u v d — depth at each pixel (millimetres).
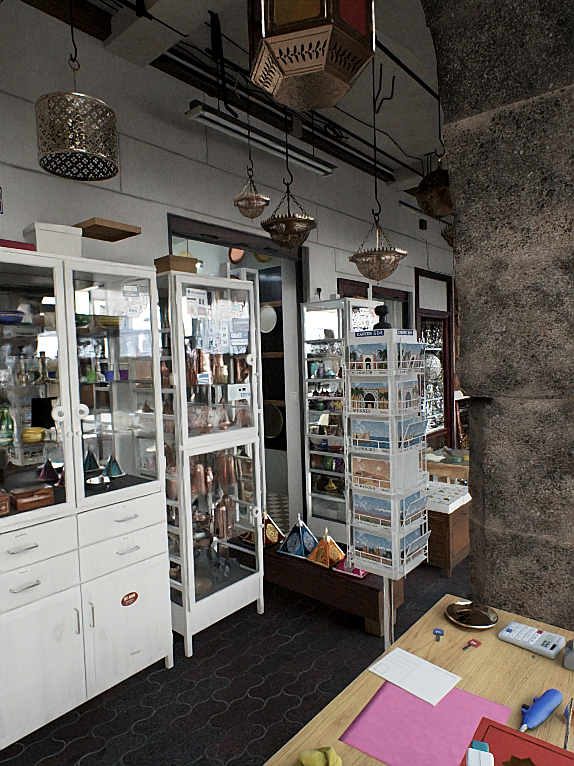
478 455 1318
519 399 1223
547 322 1169
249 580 2780
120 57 2640
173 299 2393
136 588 2233
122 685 2286
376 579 2628
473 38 1121
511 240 1206
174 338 2400
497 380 1252
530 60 1078
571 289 1129
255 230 3438
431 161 4468
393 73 3114
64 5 2327
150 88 2789
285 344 4117
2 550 1810
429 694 917
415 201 5272
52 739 1968
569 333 1138
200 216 3069
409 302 5256
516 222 1190
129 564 2226
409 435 1581
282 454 5366
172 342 2410
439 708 883
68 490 1991
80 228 2096
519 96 1119
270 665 2398
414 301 5278
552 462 1189
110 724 2039
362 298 3827
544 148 1121
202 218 3081
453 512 3250
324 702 2128
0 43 2202
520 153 1154
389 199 4850
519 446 1230
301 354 3998
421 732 829
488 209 1227
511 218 1197
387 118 3702
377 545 1626
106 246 2597
